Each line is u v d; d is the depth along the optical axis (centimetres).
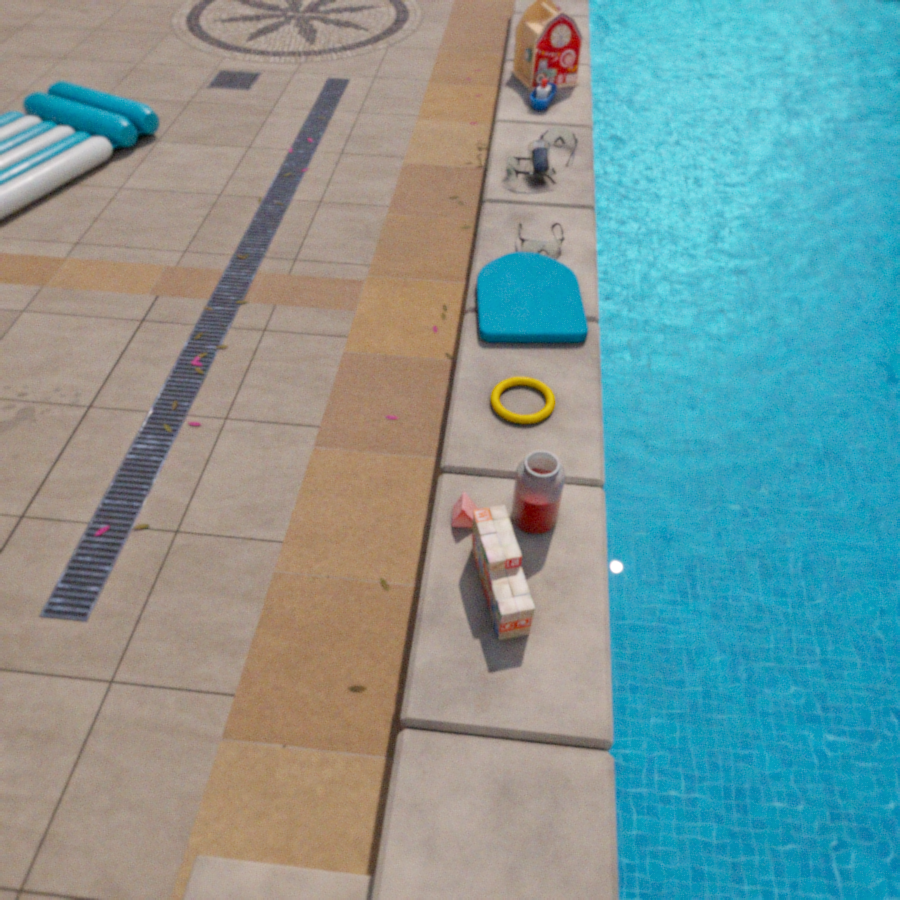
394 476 229.1
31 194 324.6
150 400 249.6
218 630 193.8
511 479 167.8
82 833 161.3
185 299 286.3
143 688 183.1
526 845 116.5
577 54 296.9
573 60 298.1
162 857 158.4
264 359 264.1
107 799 166.0
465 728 129.2
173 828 162.2
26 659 187.7
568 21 286.6
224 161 358.2
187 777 169.4
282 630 194.0
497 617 136.8
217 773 170.0
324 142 372.4
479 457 169.9
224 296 287.4
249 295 288.5
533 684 134.1
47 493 222.9
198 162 357.2
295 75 425.5
